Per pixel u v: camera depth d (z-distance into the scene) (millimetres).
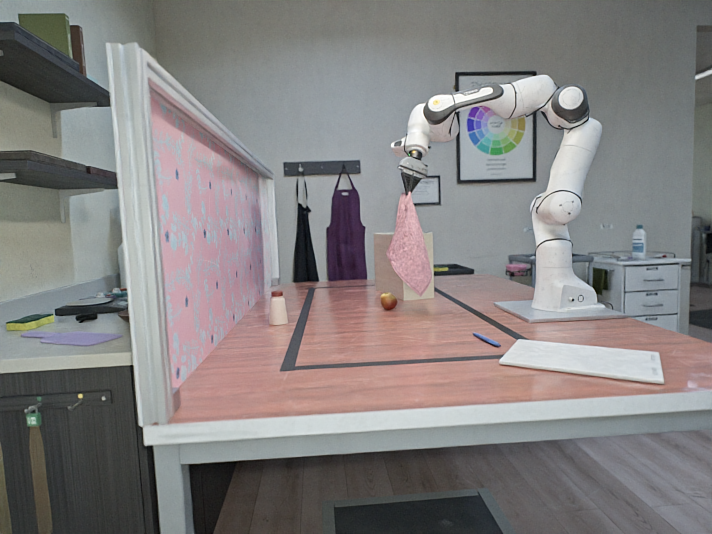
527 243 3262
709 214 7052
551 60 3160
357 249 3112
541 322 1389
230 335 1385
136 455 1047
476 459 2223
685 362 974
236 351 1204
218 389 925
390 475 2114
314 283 2524
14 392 1013
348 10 3026
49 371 1015
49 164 1274
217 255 1328
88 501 1047
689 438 2343
